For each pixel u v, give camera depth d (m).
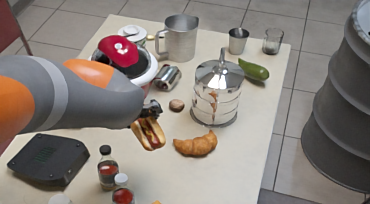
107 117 0.791
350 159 2.050
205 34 1.841
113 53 1.373
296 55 2.913
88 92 0.746
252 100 1.573
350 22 1.834
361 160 2.015
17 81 0.578
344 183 2.179
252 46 1.794
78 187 1.293
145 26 1.866
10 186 1.287
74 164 1.295
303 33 3.089
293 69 2.811
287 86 2.696
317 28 3.137
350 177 2.128
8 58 0.658
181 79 1.639
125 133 1.445
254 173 1.349
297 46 2.981
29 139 1.414
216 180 1.326
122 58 1.370
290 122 2.486
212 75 1.354
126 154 1.384
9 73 0.583
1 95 0.520
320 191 2.167
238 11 3.255
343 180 2.168
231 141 1.436
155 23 1.884
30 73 0.632
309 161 2.295
